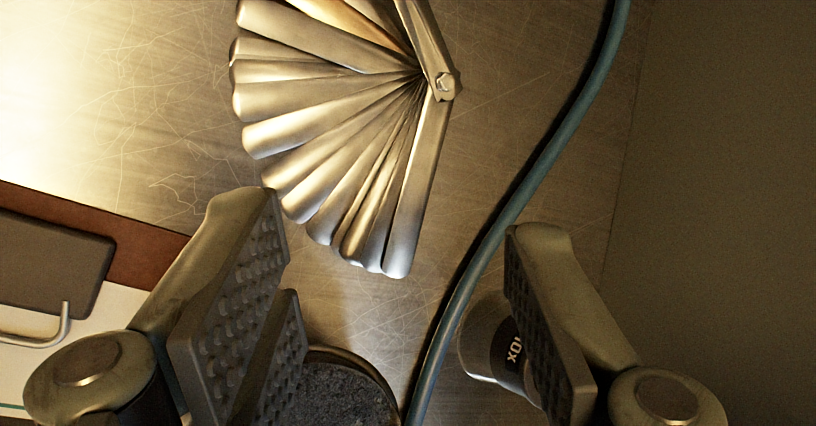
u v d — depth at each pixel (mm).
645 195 322
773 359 245
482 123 245
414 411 234
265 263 101
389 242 216
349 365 182
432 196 236
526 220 261
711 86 295
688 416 68
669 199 307
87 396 62
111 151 179
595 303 92
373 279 227
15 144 167
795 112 254
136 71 180
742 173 272
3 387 168
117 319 180
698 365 275
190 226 192
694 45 309
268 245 104
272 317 114
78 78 173
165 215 188
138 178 183
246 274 92
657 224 311
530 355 103
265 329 110
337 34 203
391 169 213
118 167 180
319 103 205
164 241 186
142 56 181
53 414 60
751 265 260
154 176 185
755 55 276
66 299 170
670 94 318
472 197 246
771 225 255
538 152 261
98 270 173
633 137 337
